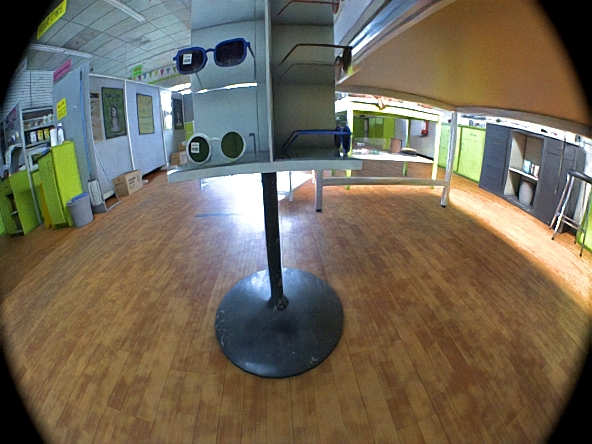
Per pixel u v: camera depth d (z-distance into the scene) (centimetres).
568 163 84.0
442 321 62.2
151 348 55.5
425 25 33.7
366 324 66.6
